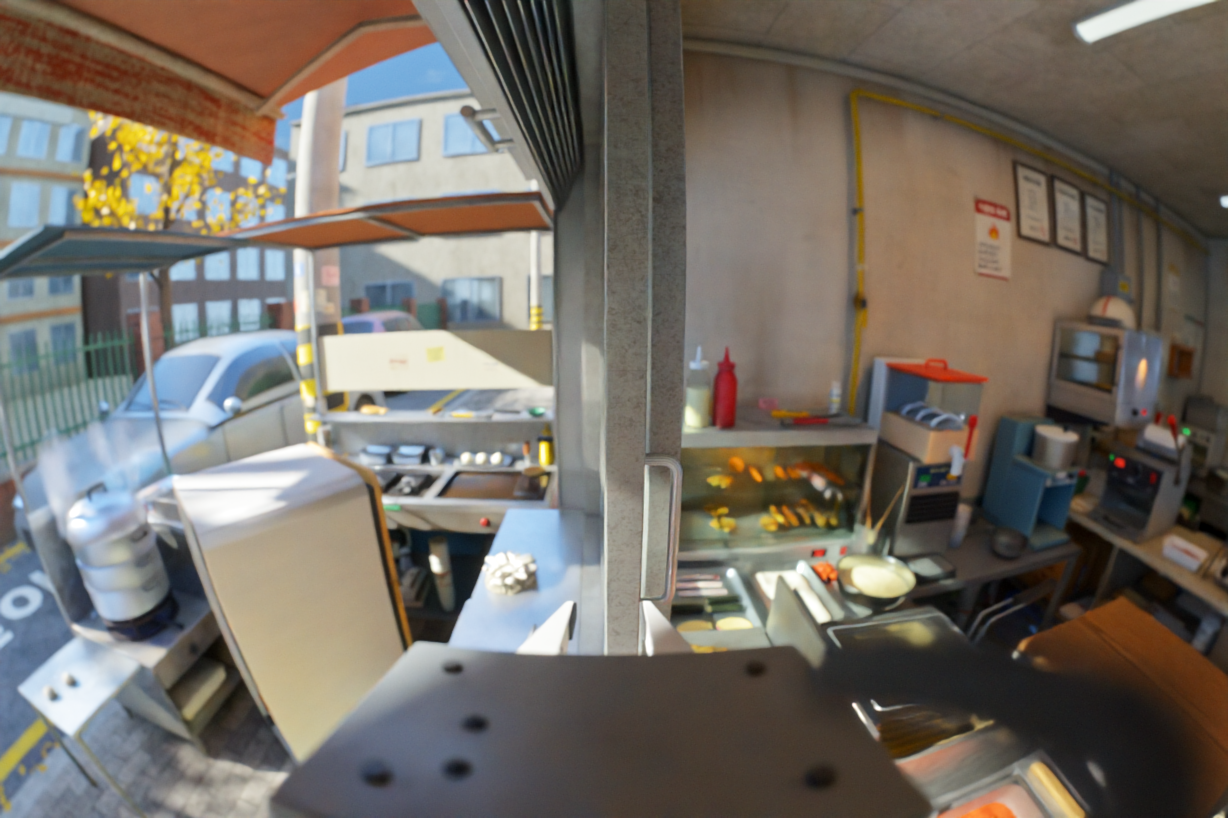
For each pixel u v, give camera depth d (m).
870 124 1.257
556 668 0.125
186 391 2.707
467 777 0.073
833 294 1.396
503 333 2.186
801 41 1.112
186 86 0.788
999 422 1.512
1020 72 0.878
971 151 1.264
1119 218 1.290
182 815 0.772
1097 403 1.206
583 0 0.507
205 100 0.886
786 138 1.277
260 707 1.333
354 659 1.206
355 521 1.203
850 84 1.223
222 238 1.304
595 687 0.114
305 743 1.033
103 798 0.627
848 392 1.472
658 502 0.441
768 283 1.387
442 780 0.071
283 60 0.984
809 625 0.704
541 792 0.071
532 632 0.882
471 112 0.559
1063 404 1.397
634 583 0.379
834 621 0.934
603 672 0.123
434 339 2.184
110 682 0.786
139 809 0.645
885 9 0.832
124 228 0.836
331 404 2.902
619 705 0.105
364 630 1.239
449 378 2.230
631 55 0.283
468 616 0.931
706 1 0.966
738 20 1.048
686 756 0.082
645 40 0.280
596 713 0.101
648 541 0.451
